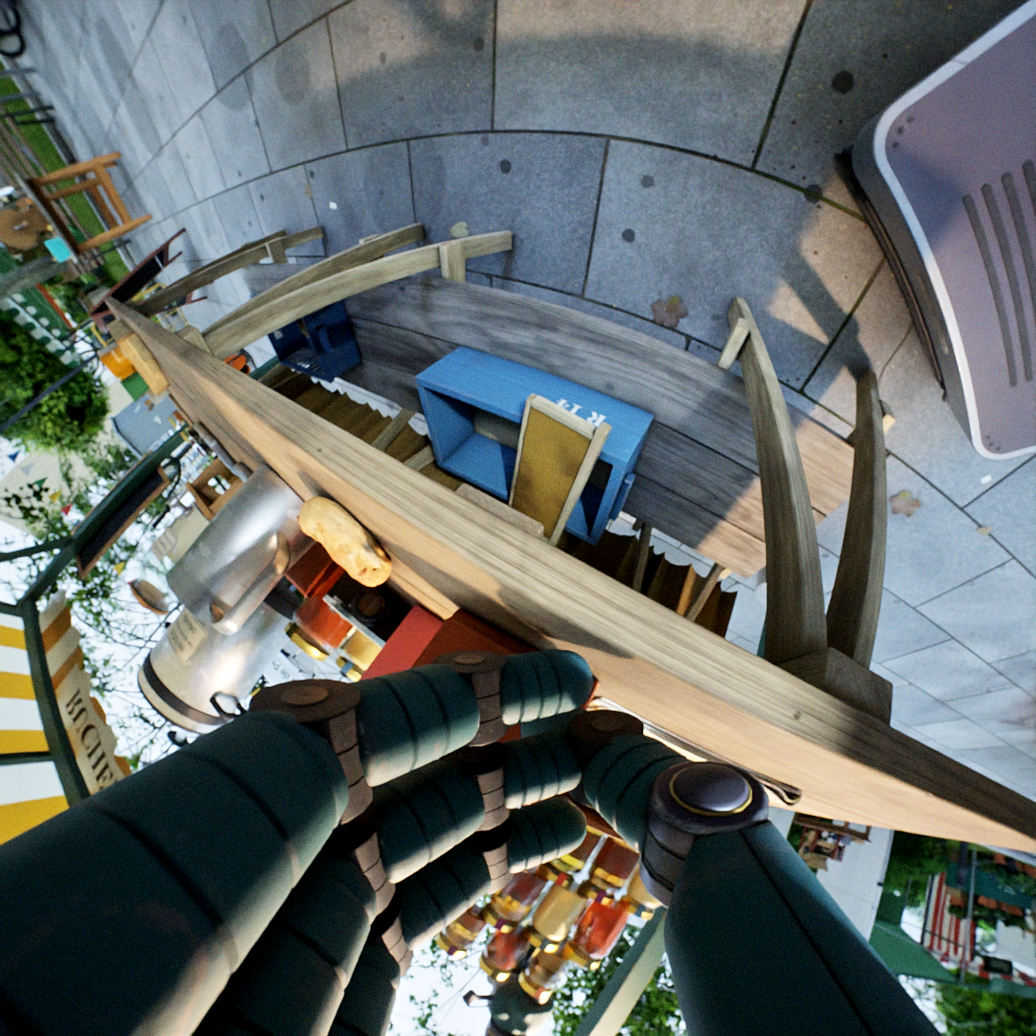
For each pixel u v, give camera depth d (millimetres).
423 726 75
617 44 274
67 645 672
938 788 85
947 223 157
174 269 1786
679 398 585
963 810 77
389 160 621
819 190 330
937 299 218
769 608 244
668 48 253
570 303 799
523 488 756
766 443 331
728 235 488
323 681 74
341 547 203
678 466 706
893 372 470
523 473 713
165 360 330
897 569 760
